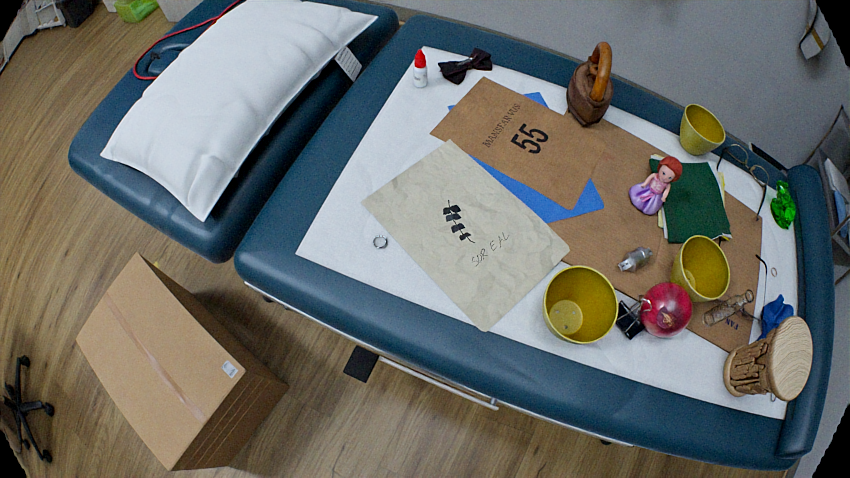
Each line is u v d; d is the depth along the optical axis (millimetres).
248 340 1231
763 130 1387
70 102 1827
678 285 482
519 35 1727
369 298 558
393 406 1151
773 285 551
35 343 1149
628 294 549
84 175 686
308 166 655
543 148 661
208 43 657
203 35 685
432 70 754
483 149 662
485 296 555
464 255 581
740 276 557
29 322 1189
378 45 846
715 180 618
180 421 785
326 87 749
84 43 2174
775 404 451
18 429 821
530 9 1577
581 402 492
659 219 597
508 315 544
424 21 835
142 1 2336
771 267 567
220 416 846
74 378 1112
